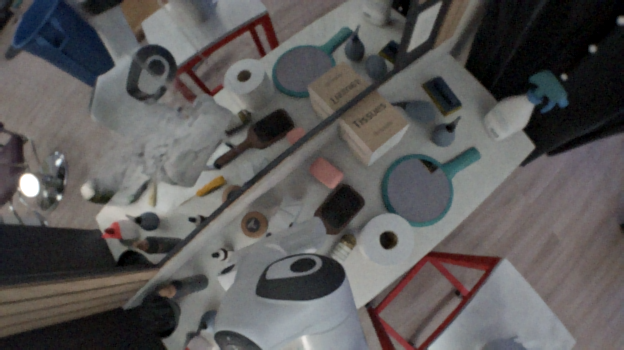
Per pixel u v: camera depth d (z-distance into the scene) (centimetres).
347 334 30.0
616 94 33.3
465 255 76.8
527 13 39.6
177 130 26.9
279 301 28.3
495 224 128.9
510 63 59.1
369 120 53.0
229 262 47.3
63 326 45.4
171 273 69.4
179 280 57.3
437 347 55.9
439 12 42.5
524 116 45.7
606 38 28.3
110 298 55.2
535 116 59.8
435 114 58.6
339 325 28.9
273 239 48.9
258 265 36.6
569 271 117.2
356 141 56.0
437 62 63.4
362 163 64.3
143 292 65.7
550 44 42.6
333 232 63.6
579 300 114.1
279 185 68.0
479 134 60.2
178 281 56.6
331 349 29.8
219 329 27.0
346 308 29.2
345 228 64.4
